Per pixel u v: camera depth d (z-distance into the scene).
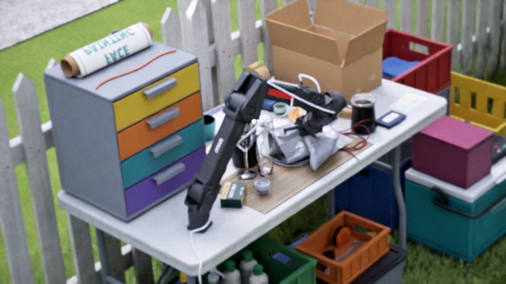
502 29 5.306
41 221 3.436
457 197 4.000
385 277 3.816
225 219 3.151
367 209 4.343
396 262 3.825
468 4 4.973
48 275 3.525
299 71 3.775
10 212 3.333
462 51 5.070
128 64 3.150
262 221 3.132
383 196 4.254
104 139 3.064
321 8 3.919
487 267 4.057
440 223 4.107
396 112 3.628
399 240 4.018
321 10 3.920
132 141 3.071
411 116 3.626
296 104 3.146
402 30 4.637
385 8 4.496
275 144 3.425
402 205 3.945
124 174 3.085
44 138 3.373
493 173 4.080
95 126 3.069
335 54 3.607
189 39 3.840
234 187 3.238
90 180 3.197
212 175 3.050
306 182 3.297
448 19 4.902
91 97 3.026
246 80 3.090
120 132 3.027
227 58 3.864
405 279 4.029
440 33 4.867
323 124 3.238
